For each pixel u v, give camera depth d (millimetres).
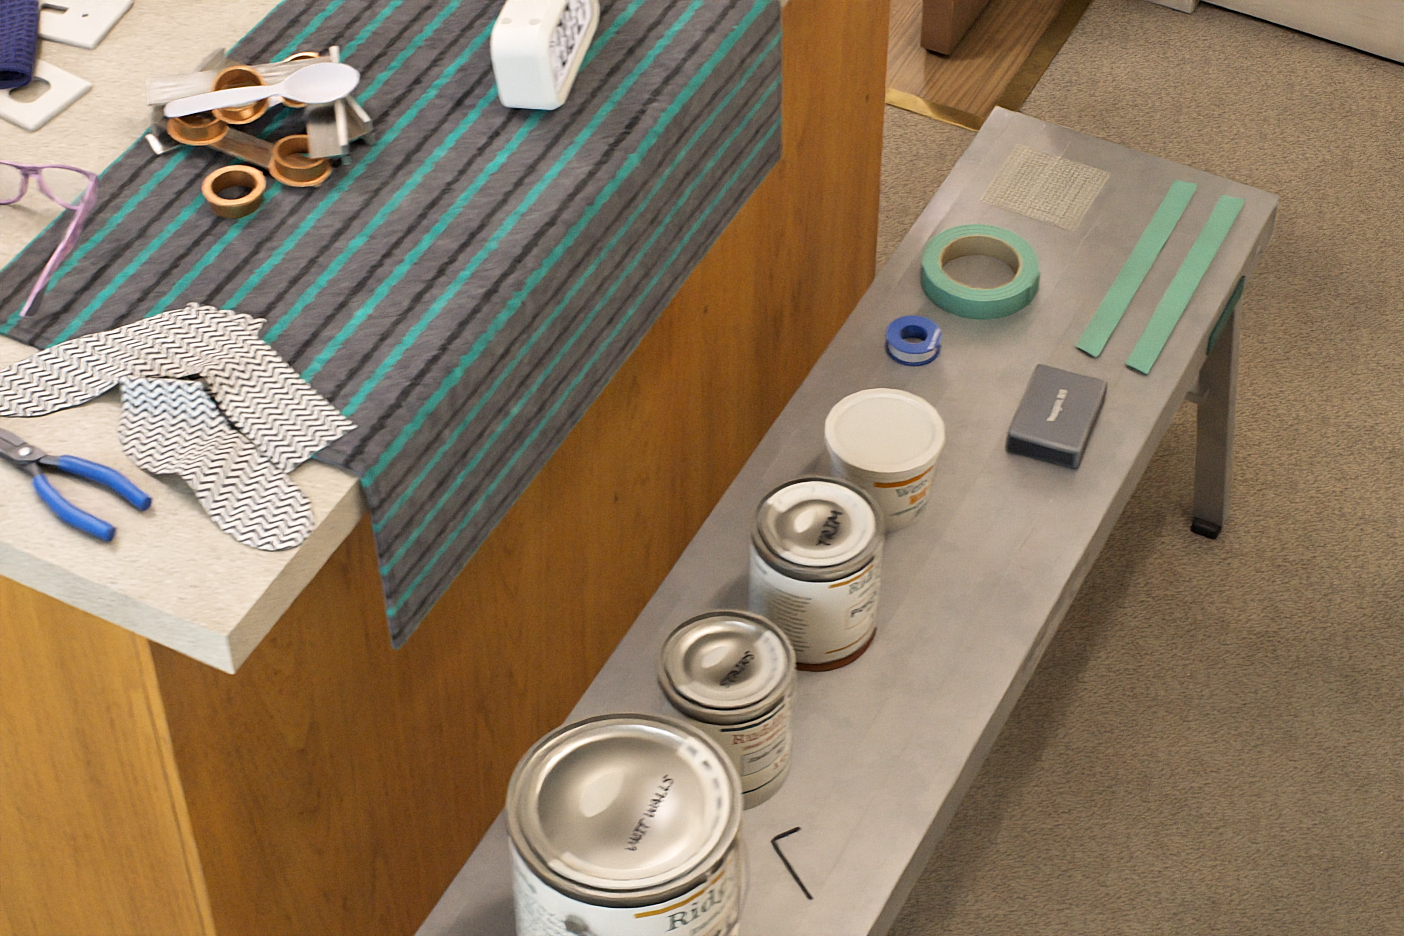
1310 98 3609
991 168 2715
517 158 2065
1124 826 2764
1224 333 2777
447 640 2306
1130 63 3659
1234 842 2749
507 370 1979
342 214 2020
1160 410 2474
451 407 1913
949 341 2537
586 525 2517
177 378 1893
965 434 2451
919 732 2212
